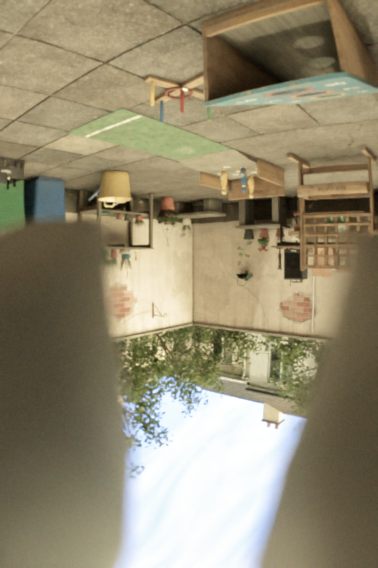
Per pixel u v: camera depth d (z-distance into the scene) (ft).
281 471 0.226
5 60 4.420
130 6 3.524
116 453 0.191
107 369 0.176
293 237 10.621
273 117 7.244
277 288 18.593
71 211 15.667
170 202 18.238
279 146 9.335
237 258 20.067
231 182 13.268
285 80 5.210
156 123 7.762
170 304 20.618
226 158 10.495
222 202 20.173
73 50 4.459
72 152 9.844
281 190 12.023
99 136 8.525
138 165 11.719
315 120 7.235
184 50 4.648
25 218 12.937
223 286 20.696
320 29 3.624
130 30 4.070
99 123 7.609
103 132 8.241
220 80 4.085
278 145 9.264
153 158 10.887
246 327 19.814
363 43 3.882
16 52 4.257
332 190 9.504
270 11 3.299
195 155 10.493
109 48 4.507
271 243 18.735
